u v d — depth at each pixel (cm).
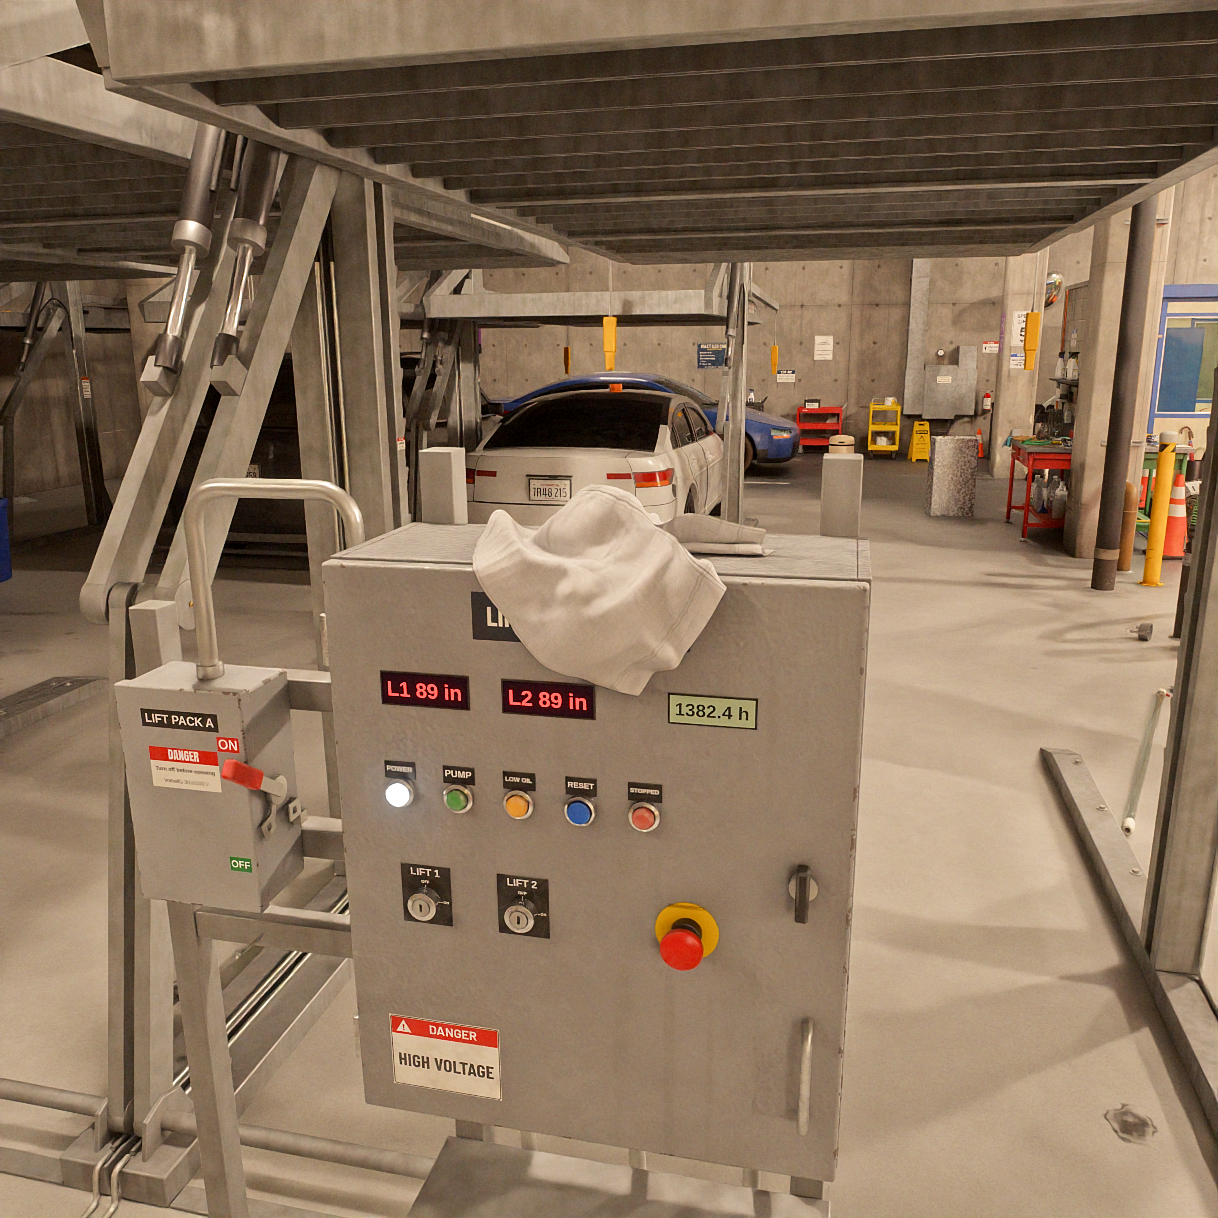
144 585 220.8
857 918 330.7
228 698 113.9
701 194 321.8
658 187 325.3
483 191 338.0
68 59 1246.5
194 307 250.1
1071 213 385.4
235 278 237.5
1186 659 277.2
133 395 1503.3
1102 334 833.2
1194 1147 234.7
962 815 402.3
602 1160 232.9
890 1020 280.5
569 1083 102.4
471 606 92.1
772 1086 97.1
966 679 564.9
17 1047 271.4
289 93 199.4
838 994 93.2
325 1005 285.8
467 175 292.2
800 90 200.6
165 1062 229.7
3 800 421.1
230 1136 147.1
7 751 472.7
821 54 176.7
